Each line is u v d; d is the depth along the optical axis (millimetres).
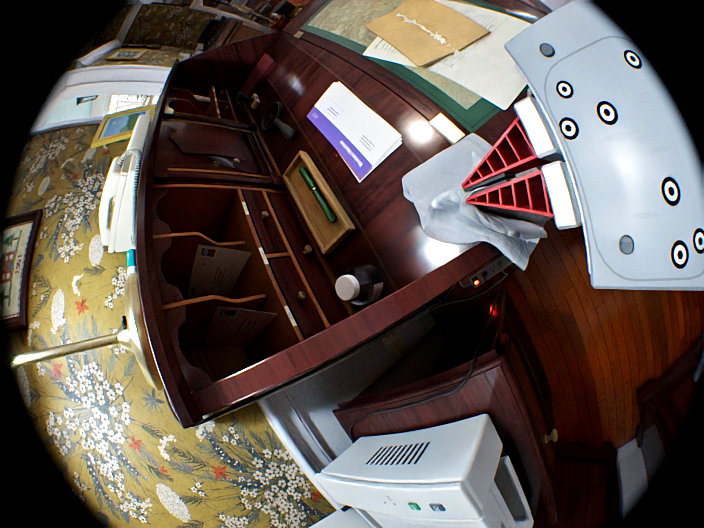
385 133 306
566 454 518
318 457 404
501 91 196
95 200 287
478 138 225
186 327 259
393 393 403
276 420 391
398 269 334
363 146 332
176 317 196
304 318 322
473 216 131
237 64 472
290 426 414
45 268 130
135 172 186
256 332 359
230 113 474
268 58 449
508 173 93
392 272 340
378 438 376
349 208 370
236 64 469
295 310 319
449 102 244
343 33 311
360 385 620
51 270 147
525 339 737
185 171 292
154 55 649
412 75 262
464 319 730
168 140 285
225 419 343
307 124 403
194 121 359
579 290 662
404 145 298
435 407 321
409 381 442
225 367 373
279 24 1320
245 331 347
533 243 211
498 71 187
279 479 327
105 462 99
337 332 161
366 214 353
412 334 930
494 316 507
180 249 263
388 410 371
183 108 385
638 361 420
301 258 382
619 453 335
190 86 437
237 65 476
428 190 278
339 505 332
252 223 346
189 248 275
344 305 392
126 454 149
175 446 237
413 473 216
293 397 474
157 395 270
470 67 206
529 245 212
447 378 317
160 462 194
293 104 422
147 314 123
